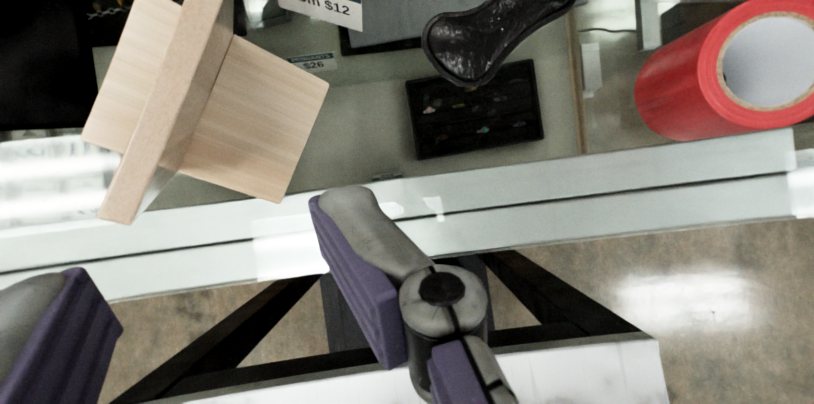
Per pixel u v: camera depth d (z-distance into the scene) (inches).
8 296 2.41
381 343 2.28
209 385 12.96
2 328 2.22
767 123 7.36
